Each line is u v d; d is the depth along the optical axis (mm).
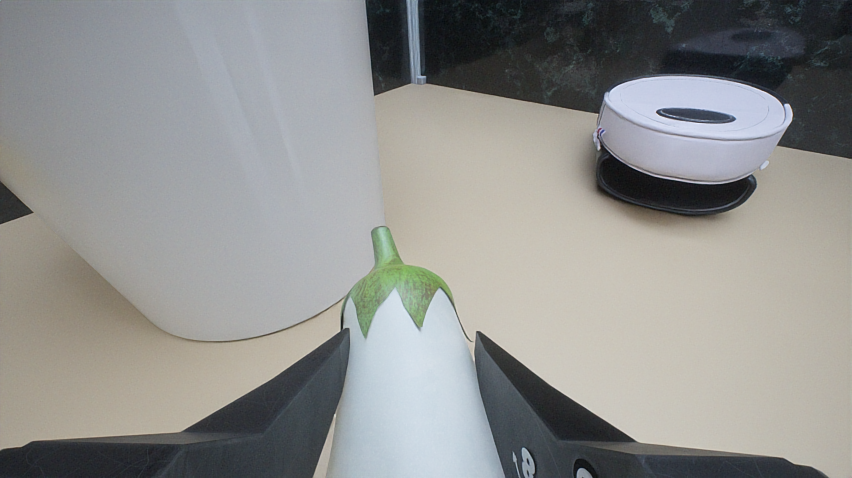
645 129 318
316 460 93
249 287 238
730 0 452
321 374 92
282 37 168
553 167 479
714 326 262
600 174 407
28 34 127
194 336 269
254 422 68
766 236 340
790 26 429
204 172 179
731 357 241
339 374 107
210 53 151
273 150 192
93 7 127
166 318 256
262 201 204
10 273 361
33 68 134
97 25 130
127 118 152
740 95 398
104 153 160
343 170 240
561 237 356
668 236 348
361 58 231
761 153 298
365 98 248
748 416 210
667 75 466
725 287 291
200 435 59
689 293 288
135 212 183
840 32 406
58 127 149
